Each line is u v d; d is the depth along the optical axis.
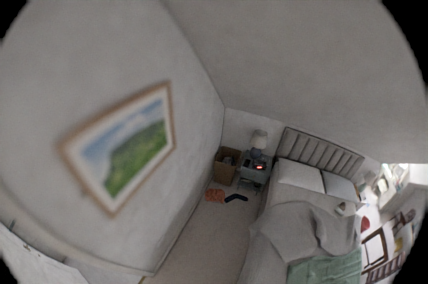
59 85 0.228
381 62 0.163
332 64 0.434
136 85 0.520
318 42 0.368
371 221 1.226
